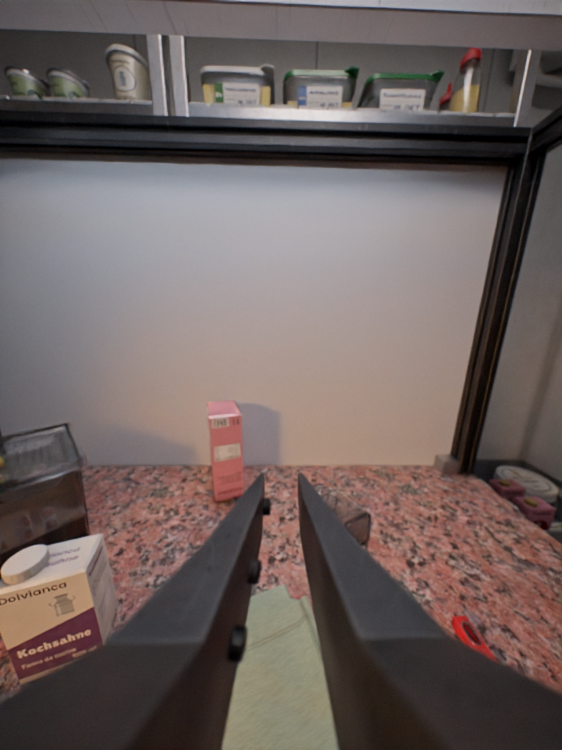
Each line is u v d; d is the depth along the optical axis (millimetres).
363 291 530
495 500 516
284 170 471
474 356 556
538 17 277
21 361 552
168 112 513
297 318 541
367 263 516
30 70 789
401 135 434
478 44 304
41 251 498
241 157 460
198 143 426
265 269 515
